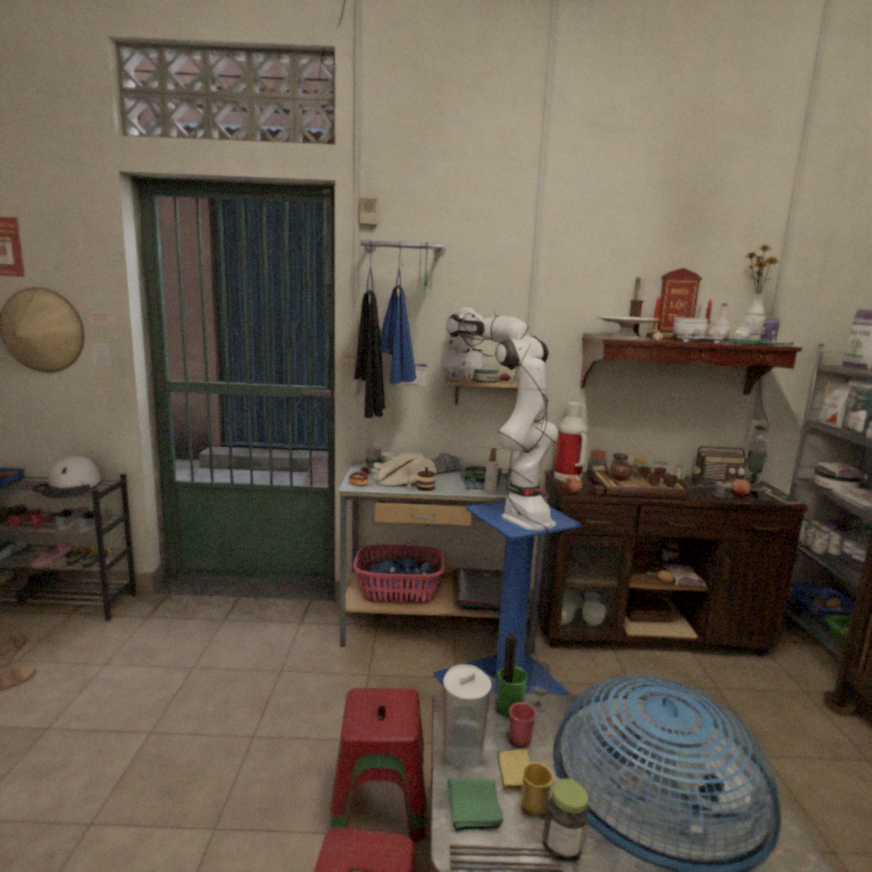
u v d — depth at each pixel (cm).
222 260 301.9
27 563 322.1
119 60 268.7
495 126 268.5
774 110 266.2
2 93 266.5
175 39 261.3
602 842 136.4
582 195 275.3
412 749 179.5
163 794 198.0
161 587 332.3
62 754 212.9
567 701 183.7
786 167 271.8
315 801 197.8
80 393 299.3
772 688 266.3
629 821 134.5
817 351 287.8
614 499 266.2
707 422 300.8
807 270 282.7
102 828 184.9
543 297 286.5
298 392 317.2
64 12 258.7
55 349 286.5
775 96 264.8
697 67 262.2
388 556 311.1
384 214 277.8
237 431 580.9
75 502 313.4
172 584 336.1
